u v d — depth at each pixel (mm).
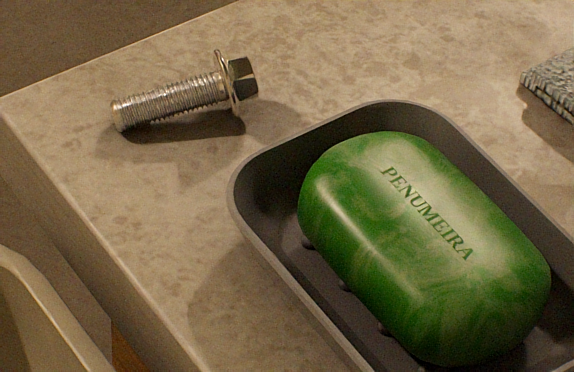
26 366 584
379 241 499
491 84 606
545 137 589
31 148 570
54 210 571
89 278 568
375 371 486
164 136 577
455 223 506
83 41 1893
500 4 637
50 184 564
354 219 505
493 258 498
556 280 530
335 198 511
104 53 1881
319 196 513
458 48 619
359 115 560
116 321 562
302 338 521
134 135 577
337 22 624
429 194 514
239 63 574
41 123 578
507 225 512
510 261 498
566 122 595
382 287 494
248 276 537
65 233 571
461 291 487
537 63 616
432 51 616
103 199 555
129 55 604
